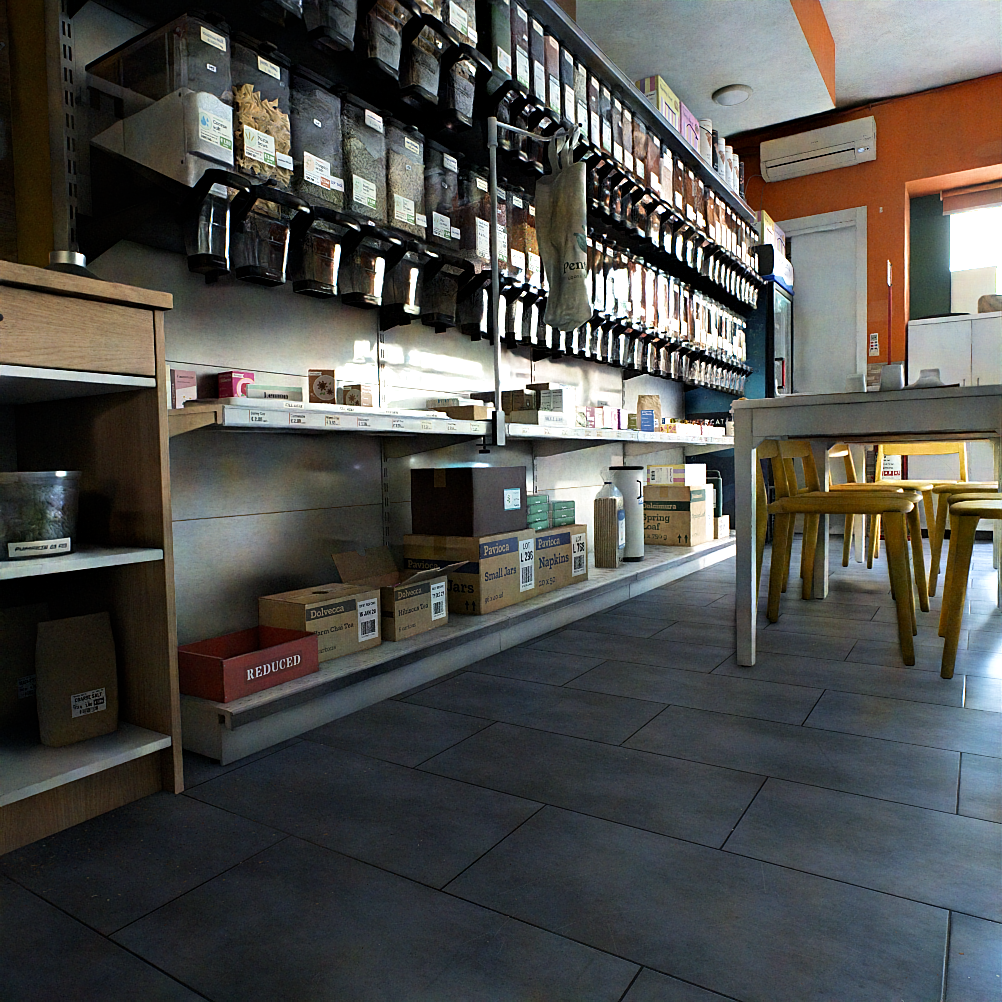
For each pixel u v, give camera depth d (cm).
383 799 130.3
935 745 149.1
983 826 116.1
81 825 122.6
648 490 408.2
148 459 132.7
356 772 142.0
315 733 163.3
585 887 102.0
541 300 254.9
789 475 317.9
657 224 326.6
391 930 93.4
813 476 297.5
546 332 309.8
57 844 116.4
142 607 136.2
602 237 293.8
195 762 148.3
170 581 132.5
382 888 102.8
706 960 86.5
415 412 191.1
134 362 126.5
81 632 133.1
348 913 97.1
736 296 434.4
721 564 411.3
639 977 83.9
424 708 178.6
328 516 229.4
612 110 286.8
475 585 228.4
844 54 454.3
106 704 134.6
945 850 109.4
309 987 83.3
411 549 240.5
